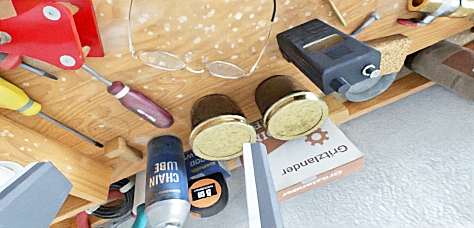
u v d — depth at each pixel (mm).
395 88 483
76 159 348
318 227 399
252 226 60
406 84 480
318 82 239
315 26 280
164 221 274
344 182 434
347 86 216
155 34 263
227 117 286
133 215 502
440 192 372
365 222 377
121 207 479
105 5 231
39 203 89
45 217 91
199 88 332
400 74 489
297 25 299
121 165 409
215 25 273
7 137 277
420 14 336
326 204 418
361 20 318
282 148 361
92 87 290
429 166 403
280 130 317
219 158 326
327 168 313
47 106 293
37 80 267
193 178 392
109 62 273
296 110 295
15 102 255
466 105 453
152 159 339
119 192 508
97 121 329
